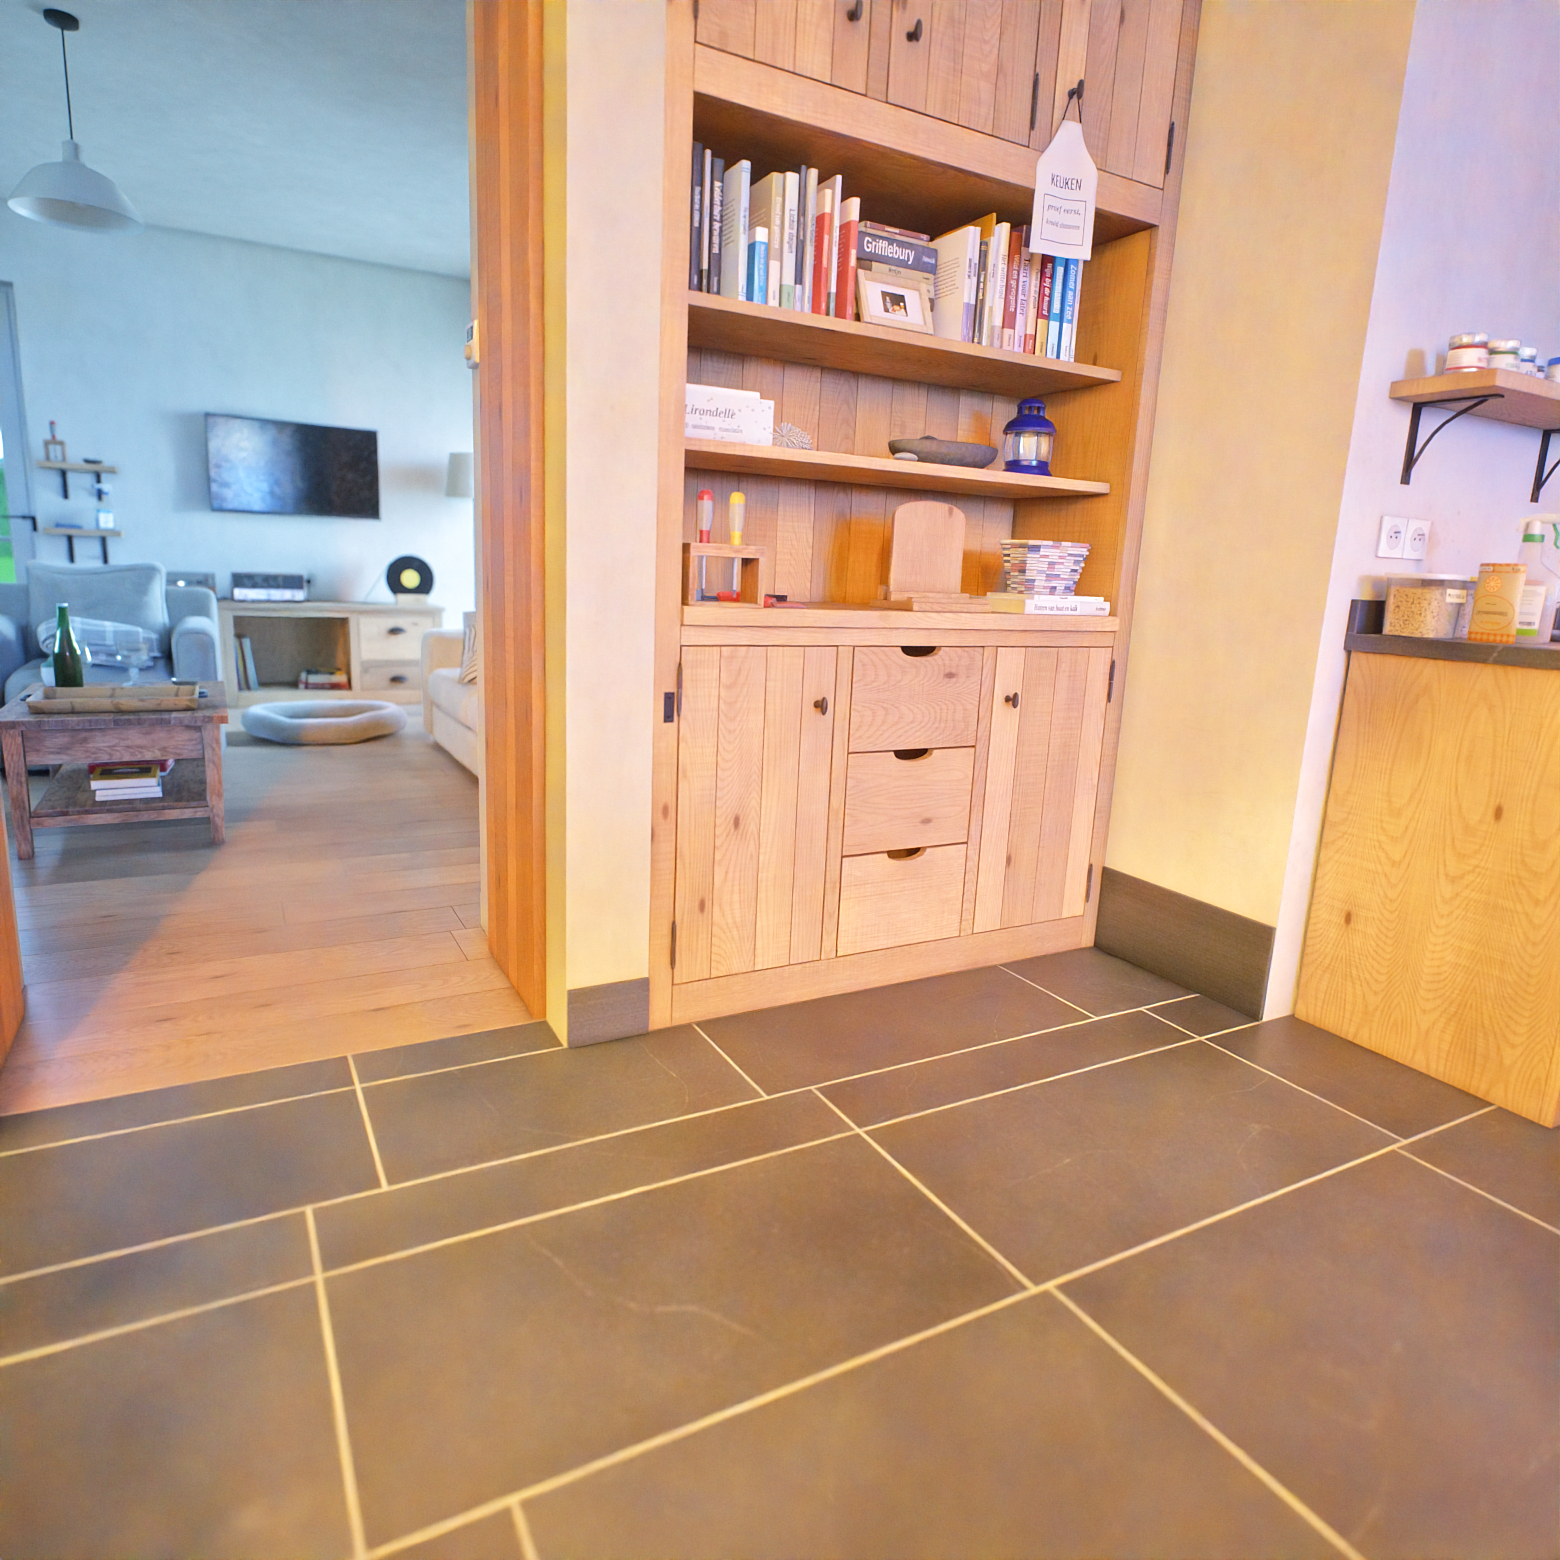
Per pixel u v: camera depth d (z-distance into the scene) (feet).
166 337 18.909
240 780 13.515
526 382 6.124
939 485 8.115
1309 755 7.055
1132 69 7.175
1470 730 6.346
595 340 5.763
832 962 7.465
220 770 10.475
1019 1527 3.372
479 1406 3.754
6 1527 3.216
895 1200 5.101
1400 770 6.738
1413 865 6.701
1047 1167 5.448
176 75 12.516
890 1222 4.927
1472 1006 6.433
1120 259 7.910
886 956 7.703
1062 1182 5.319
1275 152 6.934
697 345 7.363
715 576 7.853
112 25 11.366
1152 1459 3.658
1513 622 6.324
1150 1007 7.574
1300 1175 5.481
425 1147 5.372
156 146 14.803
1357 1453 3.723
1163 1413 3.864
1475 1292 4.618
